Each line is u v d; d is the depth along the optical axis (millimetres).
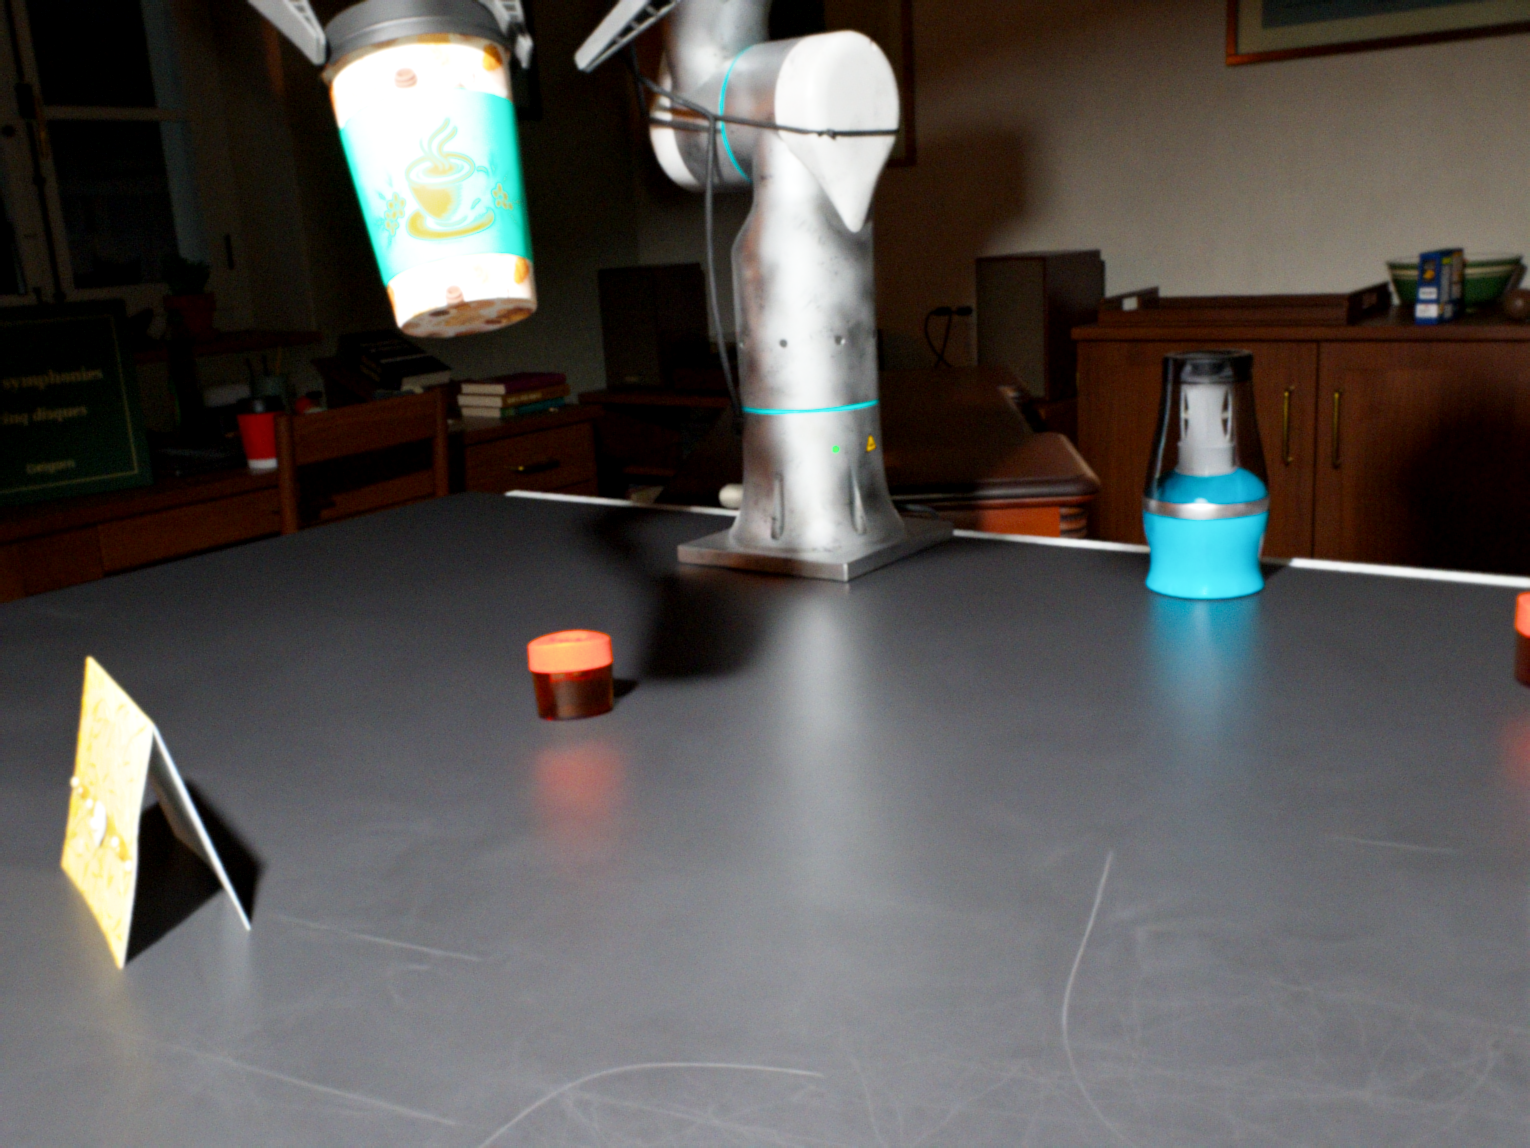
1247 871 705
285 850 794
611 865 751
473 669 1092
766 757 884
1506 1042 560
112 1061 603
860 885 713
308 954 679
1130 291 3651
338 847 794
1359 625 1072
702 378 3924
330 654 1152
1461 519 2865
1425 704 909
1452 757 826
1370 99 3249
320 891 743
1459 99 3151
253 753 944
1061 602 1175
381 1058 592
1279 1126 518
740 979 634
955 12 3760
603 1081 566
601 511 1640
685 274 4185
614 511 1636
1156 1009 593
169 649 1194
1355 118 3274
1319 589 1169
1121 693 959
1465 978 604
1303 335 2959
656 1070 571
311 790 876
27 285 3303
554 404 3396
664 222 4441
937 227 3918
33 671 1156
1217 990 605
